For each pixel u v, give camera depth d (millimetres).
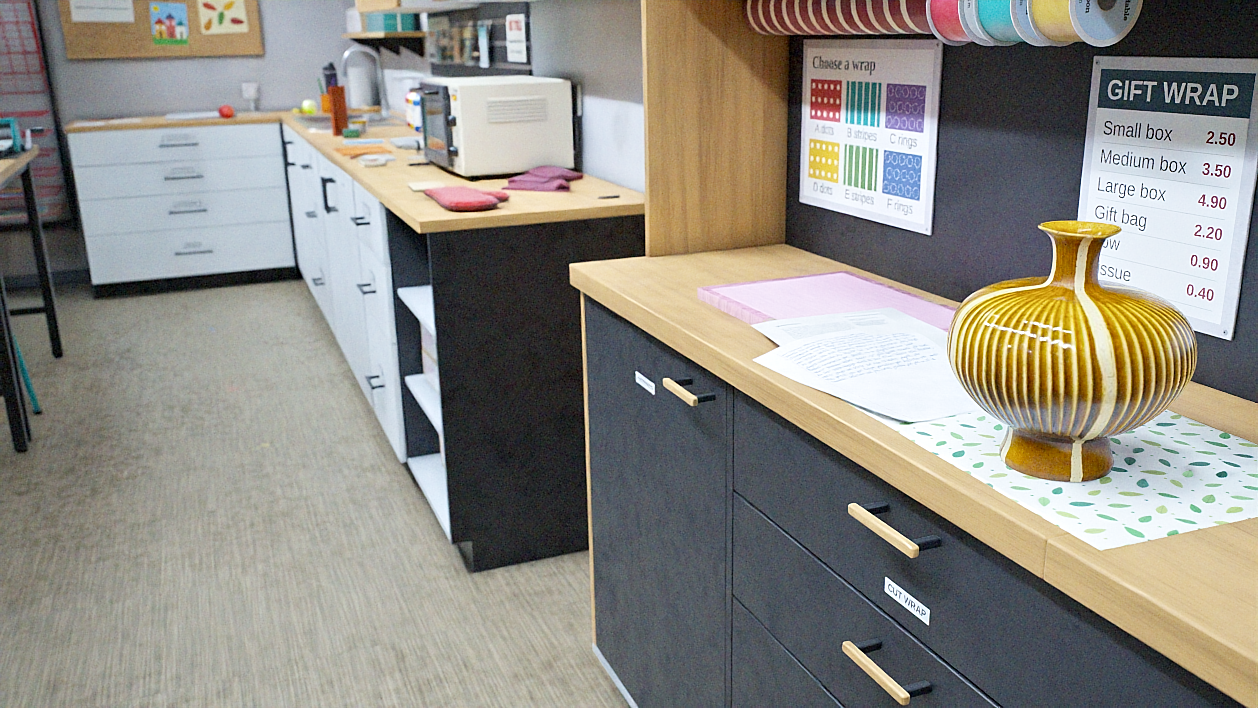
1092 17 1079
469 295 2512
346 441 3607
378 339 3293
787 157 2029
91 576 2732
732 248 2036
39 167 5846
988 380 937
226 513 3079
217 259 5804
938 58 1579
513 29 3616
